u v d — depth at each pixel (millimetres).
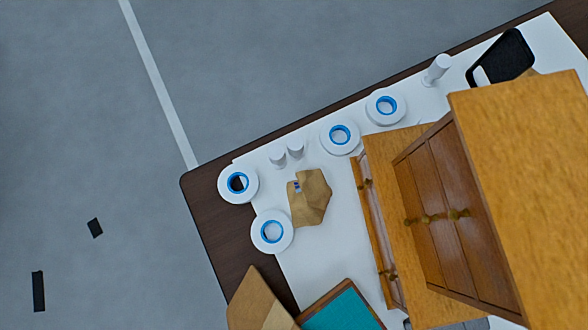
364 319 470
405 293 419
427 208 366
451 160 291
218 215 609
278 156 552
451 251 328
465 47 691
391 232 437
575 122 250
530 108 254
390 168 459
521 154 244
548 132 249
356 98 665
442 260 354
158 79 1510
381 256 542
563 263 224
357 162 582
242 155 635
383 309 560
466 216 281
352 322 470
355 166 593
